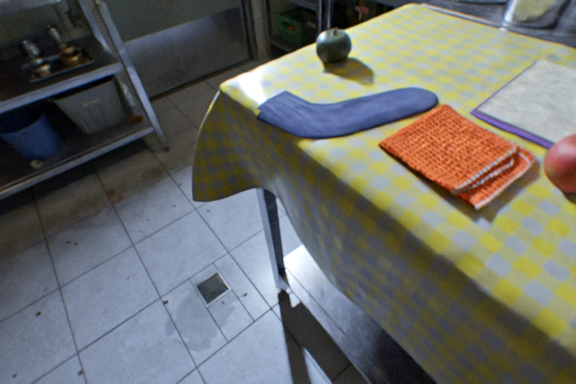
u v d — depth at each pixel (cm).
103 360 112.5
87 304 127.3
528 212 34.7
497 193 36.1
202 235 146.8
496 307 29.0
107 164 185.9
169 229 150.4
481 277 30.0
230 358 110.3
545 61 55.3
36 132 150.1
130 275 135.0
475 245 31.7
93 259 141.7
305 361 108.2
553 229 33.0
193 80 249.3
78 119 161.3
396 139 42.5
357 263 44.4
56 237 151.5
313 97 53.2
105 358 112.9
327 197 43.0
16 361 114.2
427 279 34.2
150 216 156.7
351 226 41.0
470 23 69.6
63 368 111.6
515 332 28.2
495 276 29.7
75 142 169.1
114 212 160.0
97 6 129.2
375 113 48.2
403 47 63.8
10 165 159.3
